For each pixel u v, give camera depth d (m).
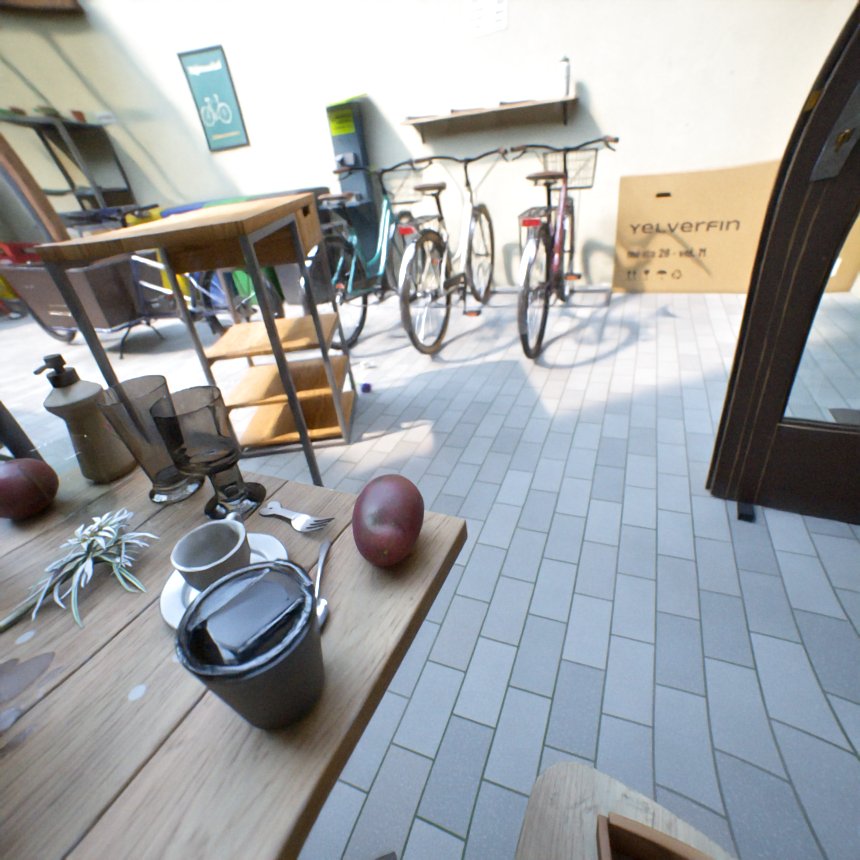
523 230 3.791
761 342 1.232
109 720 0.345
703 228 3.116
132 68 4.363
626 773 0.891
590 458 1.777
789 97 2.870
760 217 2.970
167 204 5.000
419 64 3.454
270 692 0.285
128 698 0.357
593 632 1.157
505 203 3.737
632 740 0.937
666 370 2.341
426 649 1.169
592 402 2.146
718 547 1.339
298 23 3.629
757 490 1.436
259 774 0.300
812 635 1.087
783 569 1.247
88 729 0.343
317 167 4.166
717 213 3.044
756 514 1.431
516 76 3.270
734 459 1.422
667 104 3.045
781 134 2.940
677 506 1.503
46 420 2.700
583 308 3.324
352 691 0.343
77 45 4.480
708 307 3.062
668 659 1.073
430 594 0.424
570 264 3.429
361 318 3.279
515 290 3.831
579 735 0.957
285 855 0.273
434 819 0.863
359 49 3.553
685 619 1.156
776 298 1.167
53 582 0.476
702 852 0.419
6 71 4.929
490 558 1.401
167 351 3.577
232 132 4.283
